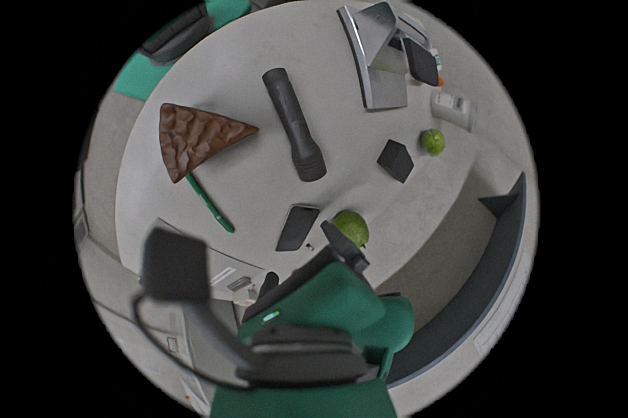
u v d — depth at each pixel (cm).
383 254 37.7
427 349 7.6
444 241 26.5
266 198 22.3
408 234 35.7
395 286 30.1
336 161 23.4
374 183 32.4
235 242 25.3
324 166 18.5
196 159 8.8
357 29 5.2
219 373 15.1
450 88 19.9
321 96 14.8
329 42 8.3
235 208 20.8
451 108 14.8
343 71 12.5
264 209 23.5
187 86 6.6
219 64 6.7
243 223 23.4
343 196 30.2
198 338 24.3
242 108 12.2
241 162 16.8
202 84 7.6
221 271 28.9
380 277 34.4
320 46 8.7
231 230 21.9
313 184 24.6
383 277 33.8
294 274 9.0
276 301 7.6
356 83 14.4
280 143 17.5
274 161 18.9
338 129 19.3
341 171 25.3
